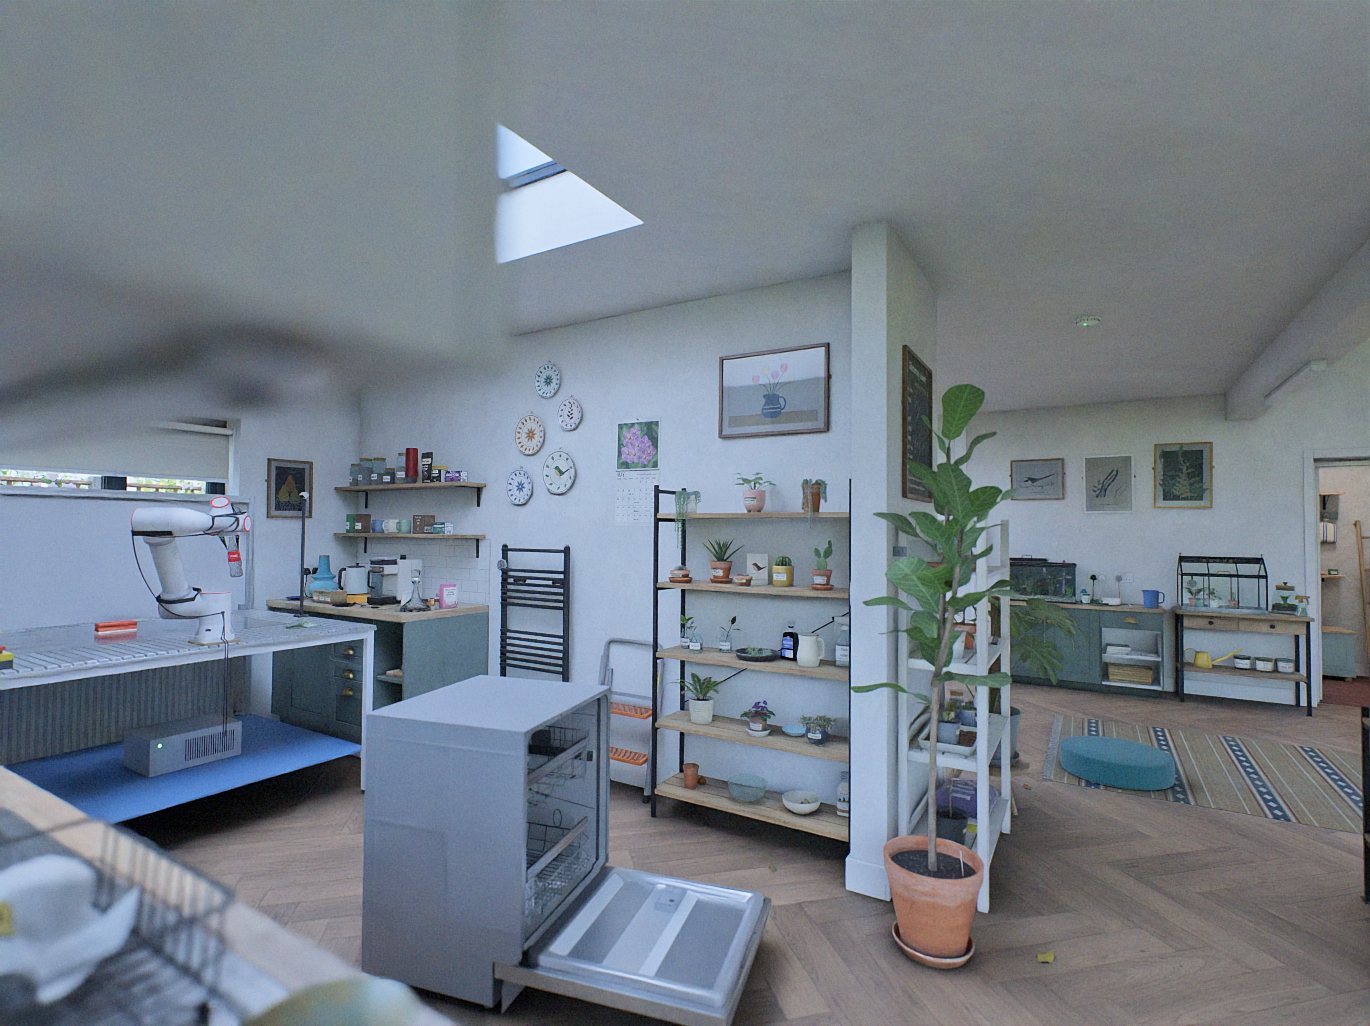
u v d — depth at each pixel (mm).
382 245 199
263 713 4496
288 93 176
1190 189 2398
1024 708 5390
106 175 143
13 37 131
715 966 1921
